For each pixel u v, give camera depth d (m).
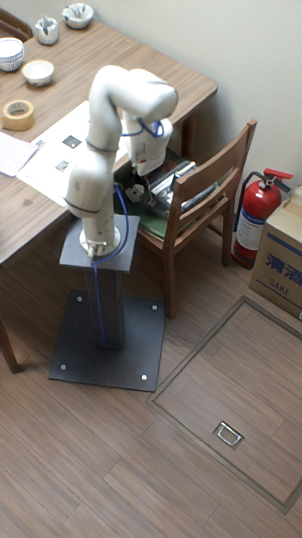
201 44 2.170
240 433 2.158
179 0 2.104
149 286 2.532
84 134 2.026
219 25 2.056
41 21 2.294
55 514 1.995
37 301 2.491
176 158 2.347
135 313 2.440
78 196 1.534
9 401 2.233
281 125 2.161
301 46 1.885
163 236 2.123
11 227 1.793
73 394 2.249
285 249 2.190
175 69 2.238
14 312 2.461
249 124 1.939
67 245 1.850
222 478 2.063
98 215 1.698
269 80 2.064
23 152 1.971
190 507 2.007
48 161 1.952
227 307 2.470
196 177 1.840
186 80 2.199
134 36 2.384
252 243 2.456
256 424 2.177
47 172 1.923
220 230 2.467
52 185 1.889
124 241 1.701
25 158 1.949
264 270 2.364
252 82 2.123
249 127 1.948
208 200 2.024
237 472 2.075
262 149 2.308
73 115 2.084
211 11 2.039
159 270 2.580
